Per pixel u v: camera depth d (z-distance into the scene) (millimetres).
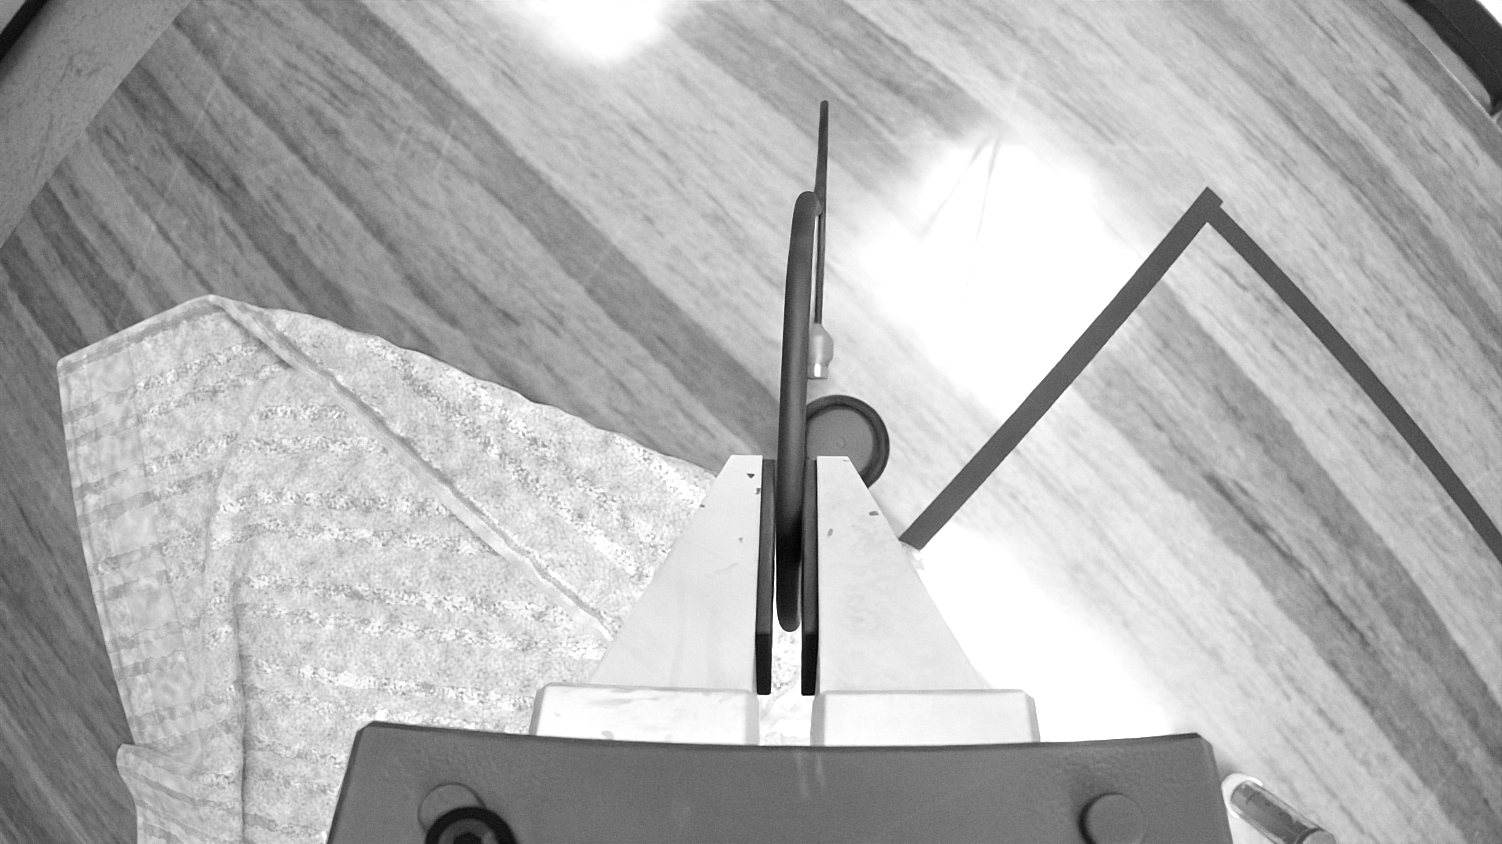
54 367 562
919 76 523
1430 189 494
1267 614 494
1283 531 495
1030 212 515
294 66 556
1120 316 508
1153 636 499
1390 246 496
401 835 82
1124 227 510
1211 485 500
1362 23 502
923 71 523
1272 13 507
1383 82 499
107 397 552
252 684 535
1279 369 499
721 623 125
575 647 520
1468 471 485
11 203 1546
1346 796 483
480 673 523
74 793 548
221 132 558
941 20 523
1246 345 501
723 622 125
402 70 548
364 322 542
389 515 532
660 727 110
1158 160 510
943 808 84
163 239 558
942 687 117
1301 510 495
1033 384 511
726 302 526
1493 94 551
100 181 565
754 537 137
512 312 535
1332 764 485
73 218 566
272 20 559
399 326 540
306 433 532
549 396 531
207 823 517
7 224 1545
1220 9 510
